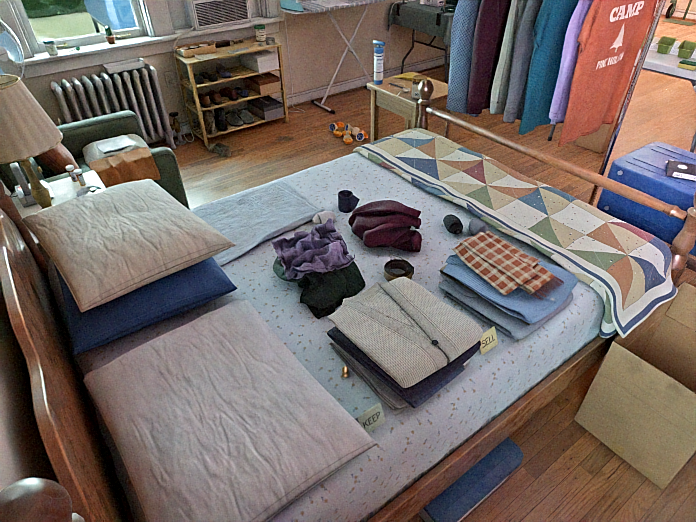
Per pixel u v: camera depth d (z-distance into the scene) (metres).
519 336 1.338
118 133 2.857
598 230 1.753
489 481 1.498
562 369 1.569
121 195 1.567
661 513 1.552
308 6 3.800
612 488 1.619
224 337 1.222
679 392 1.405
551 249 1.647
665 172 1.870
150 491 0.936
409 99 2.789
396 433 1.146
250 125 3.960
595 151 3.617
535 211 1.862
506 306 1.348
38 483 0.522
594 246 1.678
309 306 1.484
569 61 1.894
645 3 1.918
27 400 1.042
